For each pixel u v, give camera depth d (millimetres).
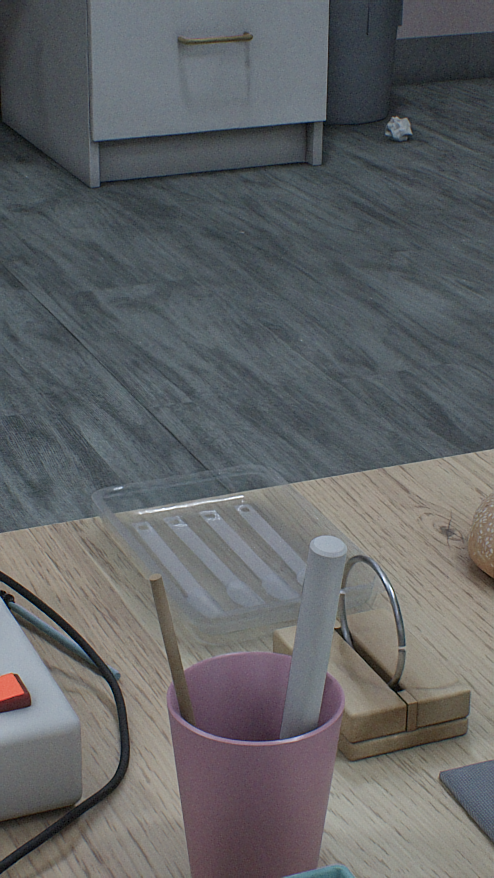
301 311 2505
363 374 2282
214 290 2587
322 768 557
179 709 558
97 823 621
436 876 596
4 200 3016
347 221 2919
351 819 625
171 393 2216
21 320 2460
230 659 588
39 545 819
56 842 611
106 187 3098
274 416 2150
